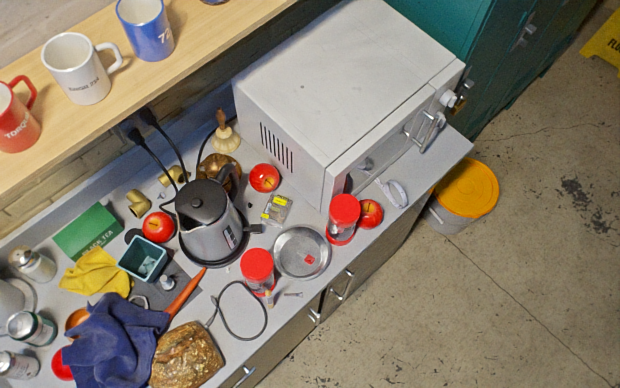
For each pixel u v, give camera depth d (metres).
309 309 1.514
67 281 1.232
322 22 1.275
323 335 2.107
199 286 1.257
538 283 2.226
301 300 1.250
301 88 1.188
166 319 1.185
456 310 2.166
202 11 0.963
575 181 2.444
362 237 1.324
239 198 1.361
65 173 1.209
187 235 1.144
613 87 2.688
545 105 2.627
